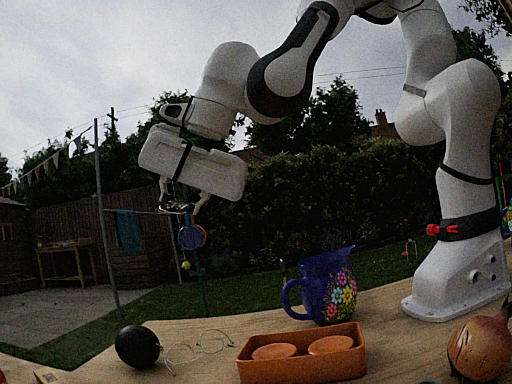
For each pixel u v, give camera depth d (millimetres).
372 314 447
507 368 149
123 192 5484
